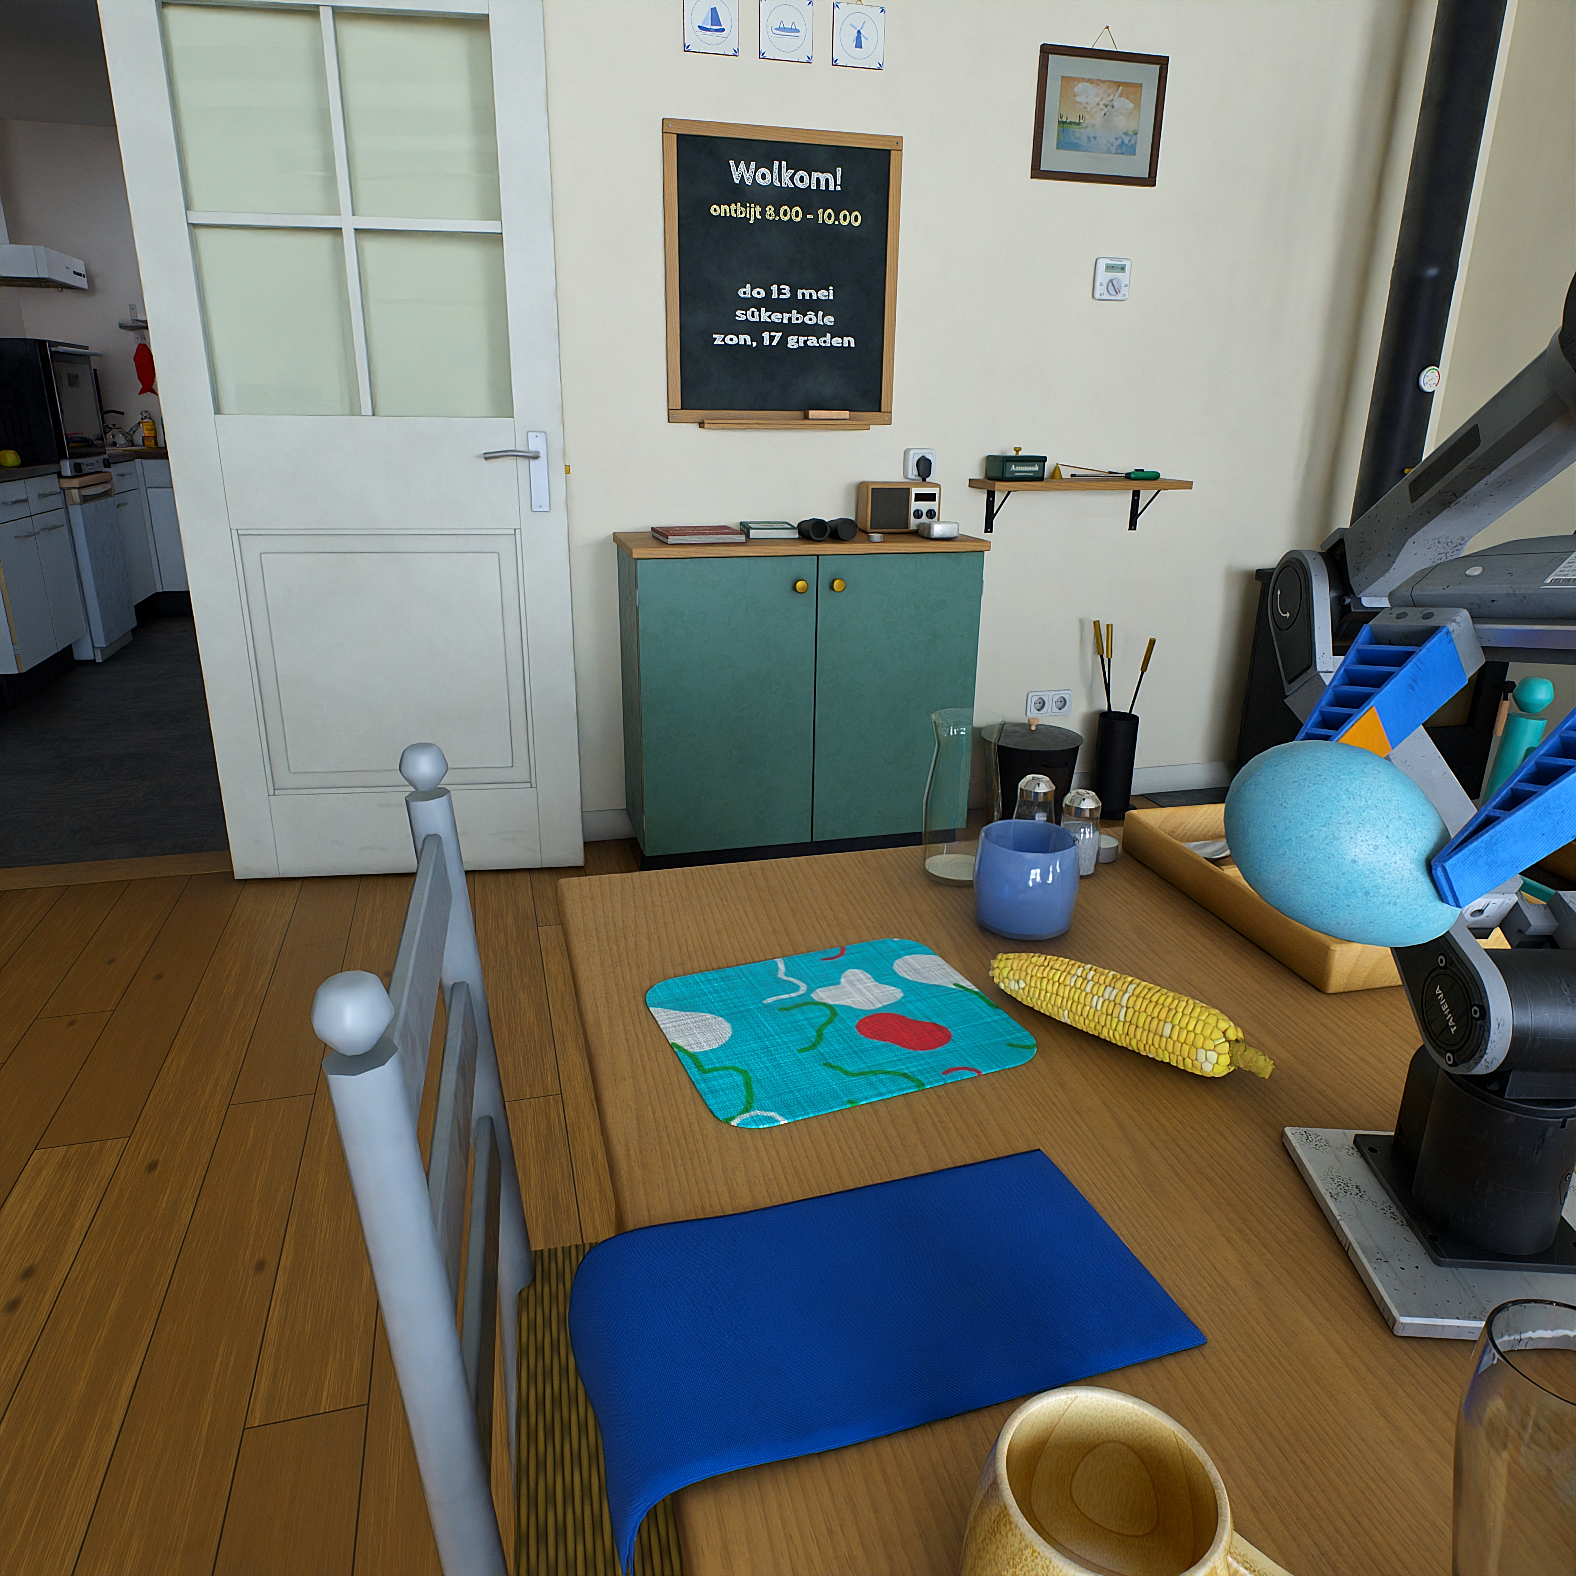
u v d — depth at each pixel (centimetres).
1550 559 41.3
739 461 291.7
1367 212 316.5
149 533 611.1
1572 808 33.4
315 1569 116.7
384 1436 131.8
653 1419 46.7
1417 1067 60.6
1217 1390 49.1
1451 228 281.7
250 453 252.1
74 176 600.8
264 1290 153.3
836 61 267.6
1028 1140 65.8
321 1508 123.1
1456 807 61.3
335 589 263.9
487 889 281.0
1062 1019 77.3
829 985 82.8
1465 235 326.8
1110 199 296.1
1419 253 285.1
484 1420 64.5
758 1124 66.6
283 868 283.6
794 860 106.1
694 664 269.3
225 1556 117.9
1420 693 42.1
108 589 525.0
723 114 265.5
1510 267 316.9
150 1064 205.1
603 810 311.0
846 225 279.5
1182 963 87.2
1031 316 300.2
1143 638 340.3
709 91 263.2
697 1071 71.9
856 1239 57.2
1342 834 33.9
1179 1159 64.2
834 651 277.8
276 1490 125.1
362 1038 46.4
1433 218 281.6
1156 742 353.2
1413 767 63.6
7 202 596.6
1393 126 310.6
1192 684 350.1
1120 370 311.6
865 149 275.1
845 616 275.7
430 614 268.5
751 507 296.3
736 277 276.4
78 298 618.0
